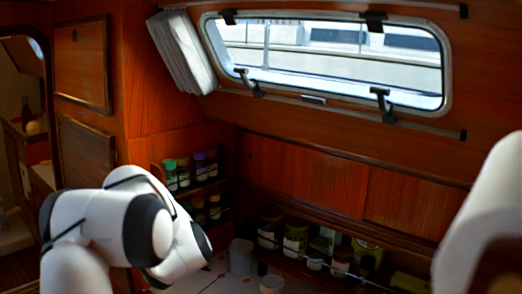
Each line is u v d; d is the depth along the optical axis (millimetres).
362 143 889
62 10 1222
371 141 864
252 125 1132
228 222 1335
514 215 167
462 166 730
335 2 656
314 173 1156
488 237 179
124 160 1066
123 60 973
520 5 428
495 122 602
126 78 995
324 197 1150
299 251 1333
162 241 480
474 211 189
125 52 972
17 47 2360
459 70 587
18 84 2867
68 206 481
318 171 1145
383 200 1030
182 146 1167
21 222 2878
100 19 981
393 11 594
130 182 572
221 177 1266
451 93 625
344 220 1083
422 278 1220
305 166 1173
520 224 165
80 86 1162
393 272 1270
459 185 834
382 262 1311
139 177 583
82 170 1291
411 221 982
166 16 921
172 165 1090
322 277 1207
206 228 1250
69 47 1182
